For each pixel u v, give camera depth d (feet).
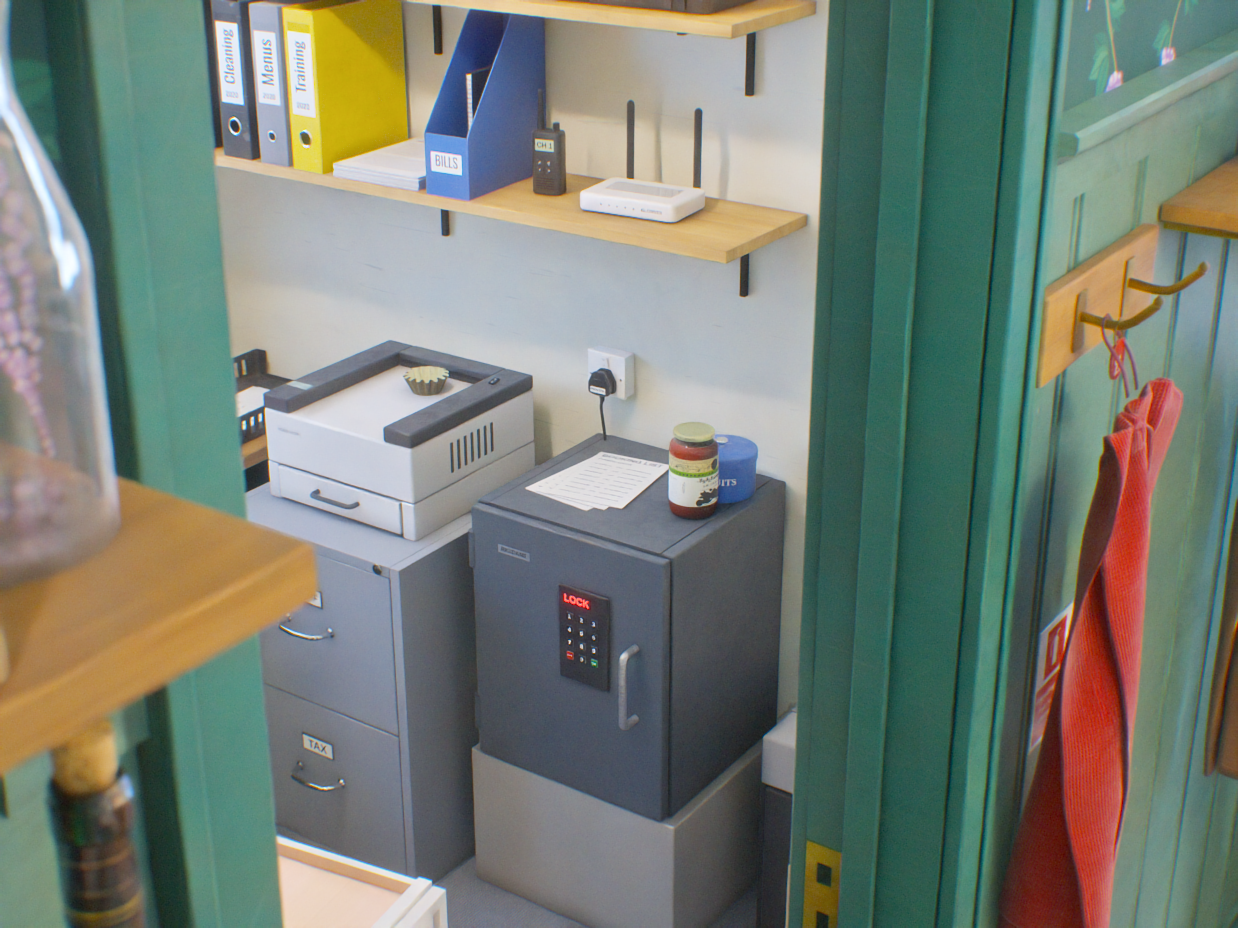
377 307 12.432
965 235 5.172
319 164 11.075
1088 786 6.049
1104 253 5.871
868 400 5.498
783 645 11.337
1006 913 6.544
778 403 10.752
